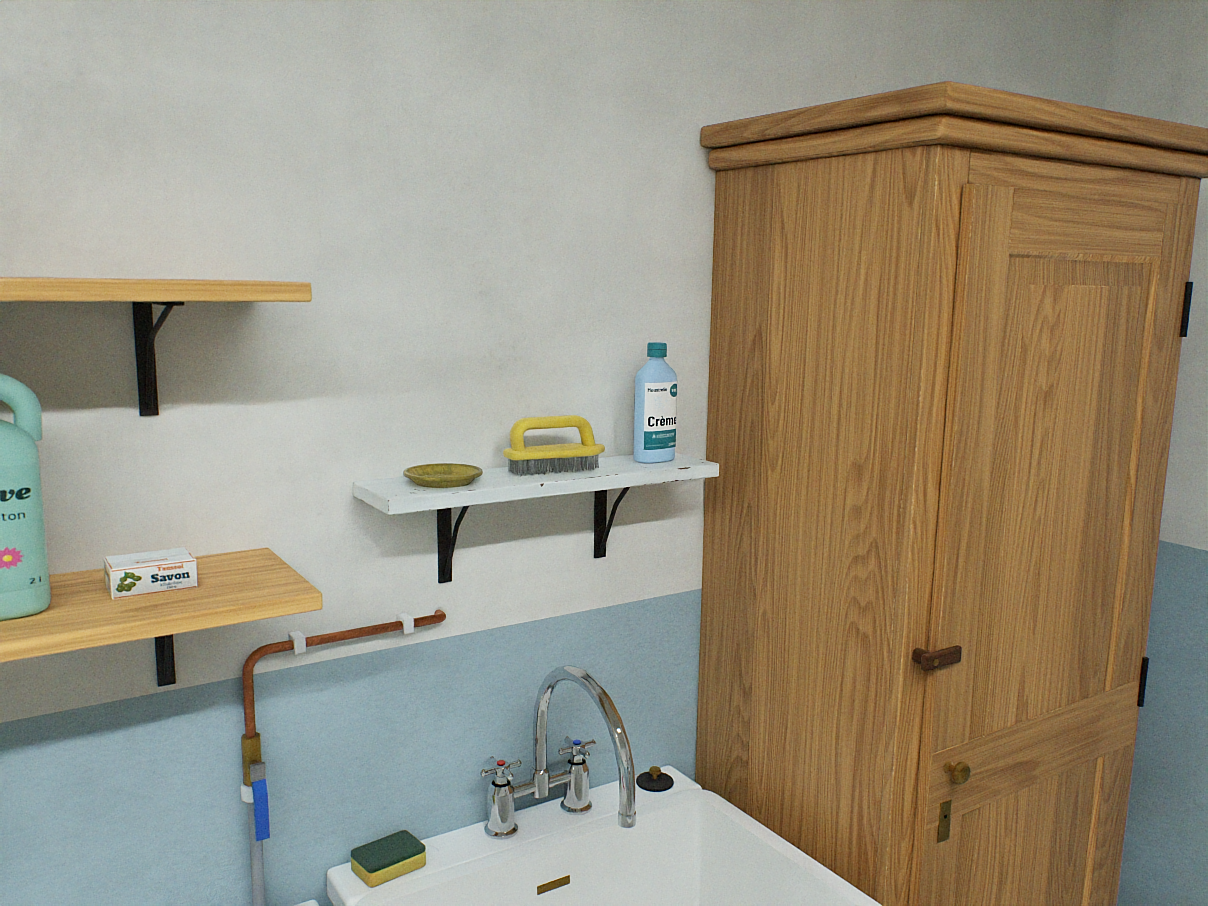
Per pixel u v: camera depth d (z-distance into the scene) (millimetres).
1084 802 1748
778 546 1644
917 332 1373
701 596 1829
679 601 1809
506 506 1584
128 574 1155
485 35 1443
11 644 1020
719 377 1734
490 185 1484
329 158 1351
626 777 1403
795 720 1645
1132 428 1656
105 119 1202
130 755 1333
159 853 1374
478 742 1624
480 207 1481
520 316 1545
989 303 1394
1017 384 1459
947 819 1527
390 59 1375
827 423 1529
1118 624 1716
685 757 1877
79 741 1295
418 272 1445
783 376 1601
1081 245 1489
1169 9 2127
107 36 1189
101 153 1205
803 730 1631
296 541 1409
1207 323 2116
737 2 1673
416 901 1454
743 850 1642
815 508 1566
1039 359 1478
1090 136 1475
